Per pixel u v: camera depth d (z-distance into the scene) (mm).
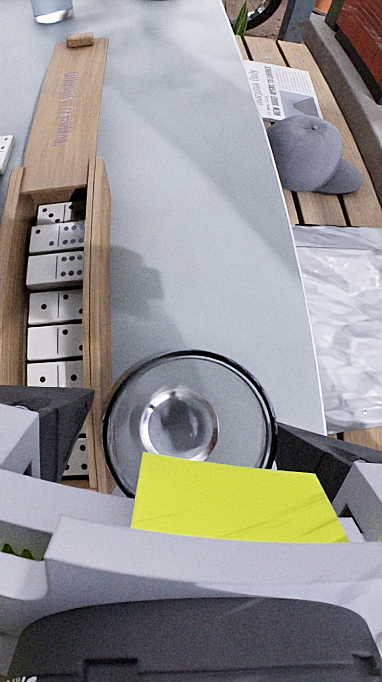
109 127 278
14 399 79
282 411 233
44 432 73
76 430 112
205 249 256
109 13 336
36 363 212
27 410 67
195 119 289
